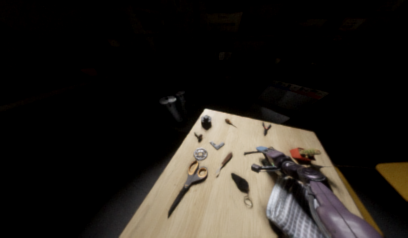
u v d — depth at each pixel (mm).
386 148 1092
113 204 740
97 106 880
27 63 779
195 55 1626
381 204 736
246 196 316
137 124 1393
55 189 812
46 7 772
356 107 1502
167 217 284
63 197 772
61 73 884
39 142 658
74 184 839
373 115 1317
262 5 954
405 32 831
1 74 708
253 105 1218
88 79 765
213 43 1383
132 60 1173
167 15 1275
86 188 817
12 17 679
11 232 637
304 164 398
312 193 185
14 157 593
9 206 638
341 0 801
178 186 342
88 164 967
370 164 960
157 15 1073
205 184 346
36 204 741
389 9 625
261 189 335
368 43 944
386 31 679
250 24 1096
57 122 699
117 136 1221
